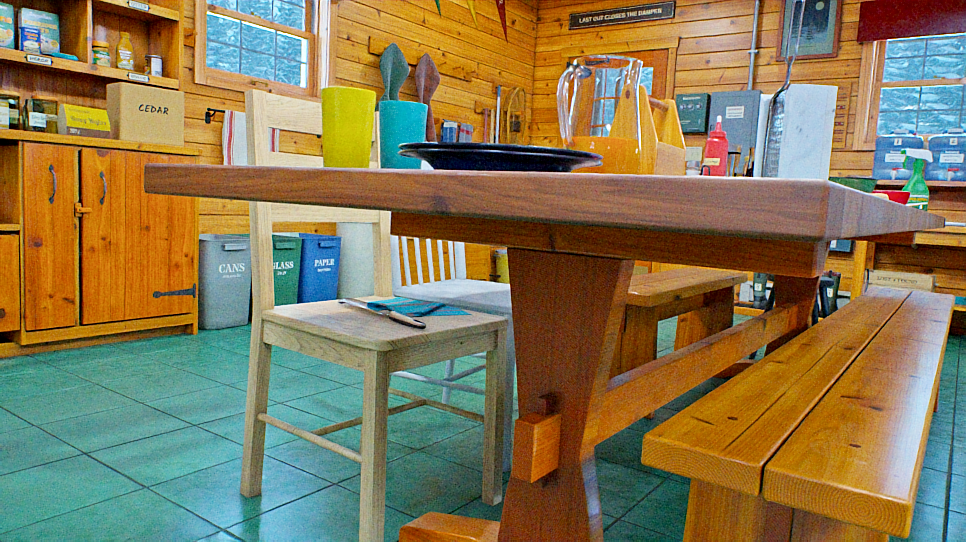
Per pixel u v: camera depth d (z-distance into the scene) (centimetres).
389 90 471.4
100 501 154.1
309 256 386.8
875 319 192.8
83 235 281.1
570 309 115.1
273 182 85.5
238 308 352.8
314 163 166.6
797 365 128.1
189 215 318.3
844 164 486.9
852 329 173.2
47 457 176.4
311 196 81.5
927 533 159.9
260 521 148.6
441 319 153.4
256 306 154.0
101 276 288.5
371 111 91.0
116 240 292.1
